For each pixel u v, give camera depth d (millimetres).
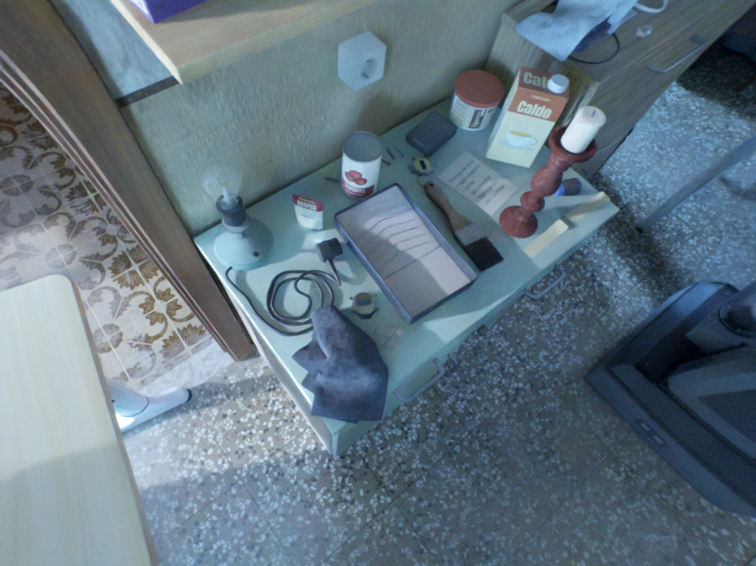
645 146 2033
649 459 1427
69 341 733
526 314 1626
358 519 1304
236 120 692
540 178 742
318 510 1309
